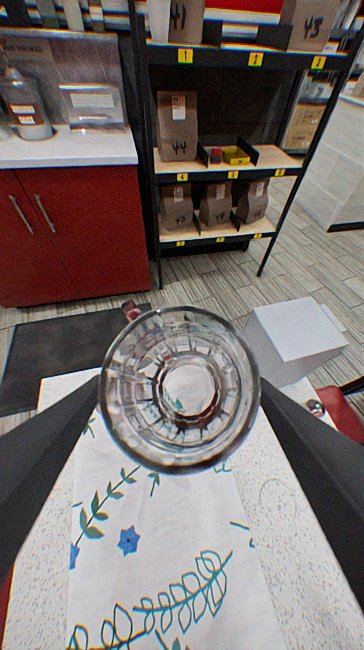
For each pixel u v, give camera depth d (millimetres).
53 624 286
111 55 933
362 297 1713
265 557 331
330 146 2065
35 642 277
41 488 62
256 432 432
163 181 1053
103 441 410
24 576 309
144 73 759
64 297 1412
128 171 923
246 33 975
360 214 2159
